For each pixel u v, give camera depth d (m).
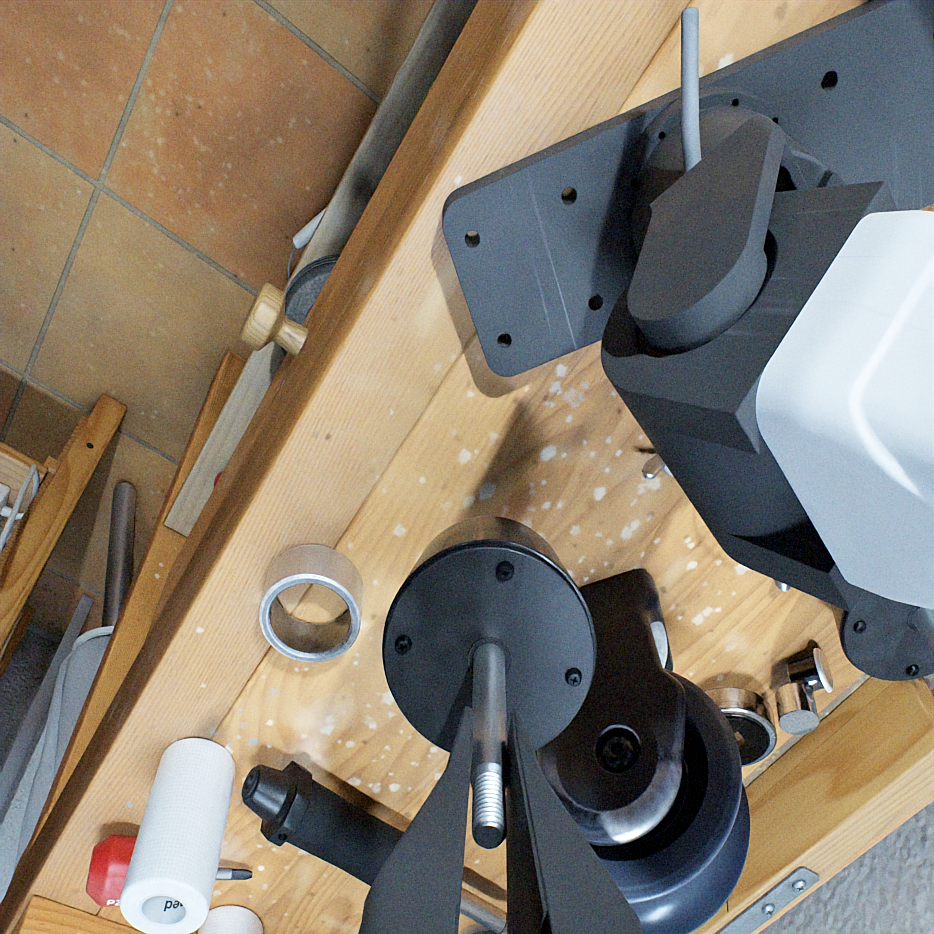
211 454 0.898
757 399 0.171
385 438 0.358
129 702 0.459
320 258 0.727
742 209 0.198
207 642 0.412
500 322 0.321
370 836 0.460
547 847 0.189
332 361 0.339
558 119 0.294
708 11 0.279
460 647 0.279
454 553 0.268
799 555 0.201
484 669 0.266
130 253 1.191
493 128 0.295
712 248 0.197
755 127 0.218
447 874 0.178
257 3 1.039
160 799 0.417
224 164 1.135
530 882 0.189
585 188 0.296
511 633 0.277
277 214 1.174
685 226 0.212
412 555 0.391
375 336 0.333
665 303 0.197
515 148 0.299
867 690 0.516
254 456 0.428
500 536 0.273
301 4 1.041
